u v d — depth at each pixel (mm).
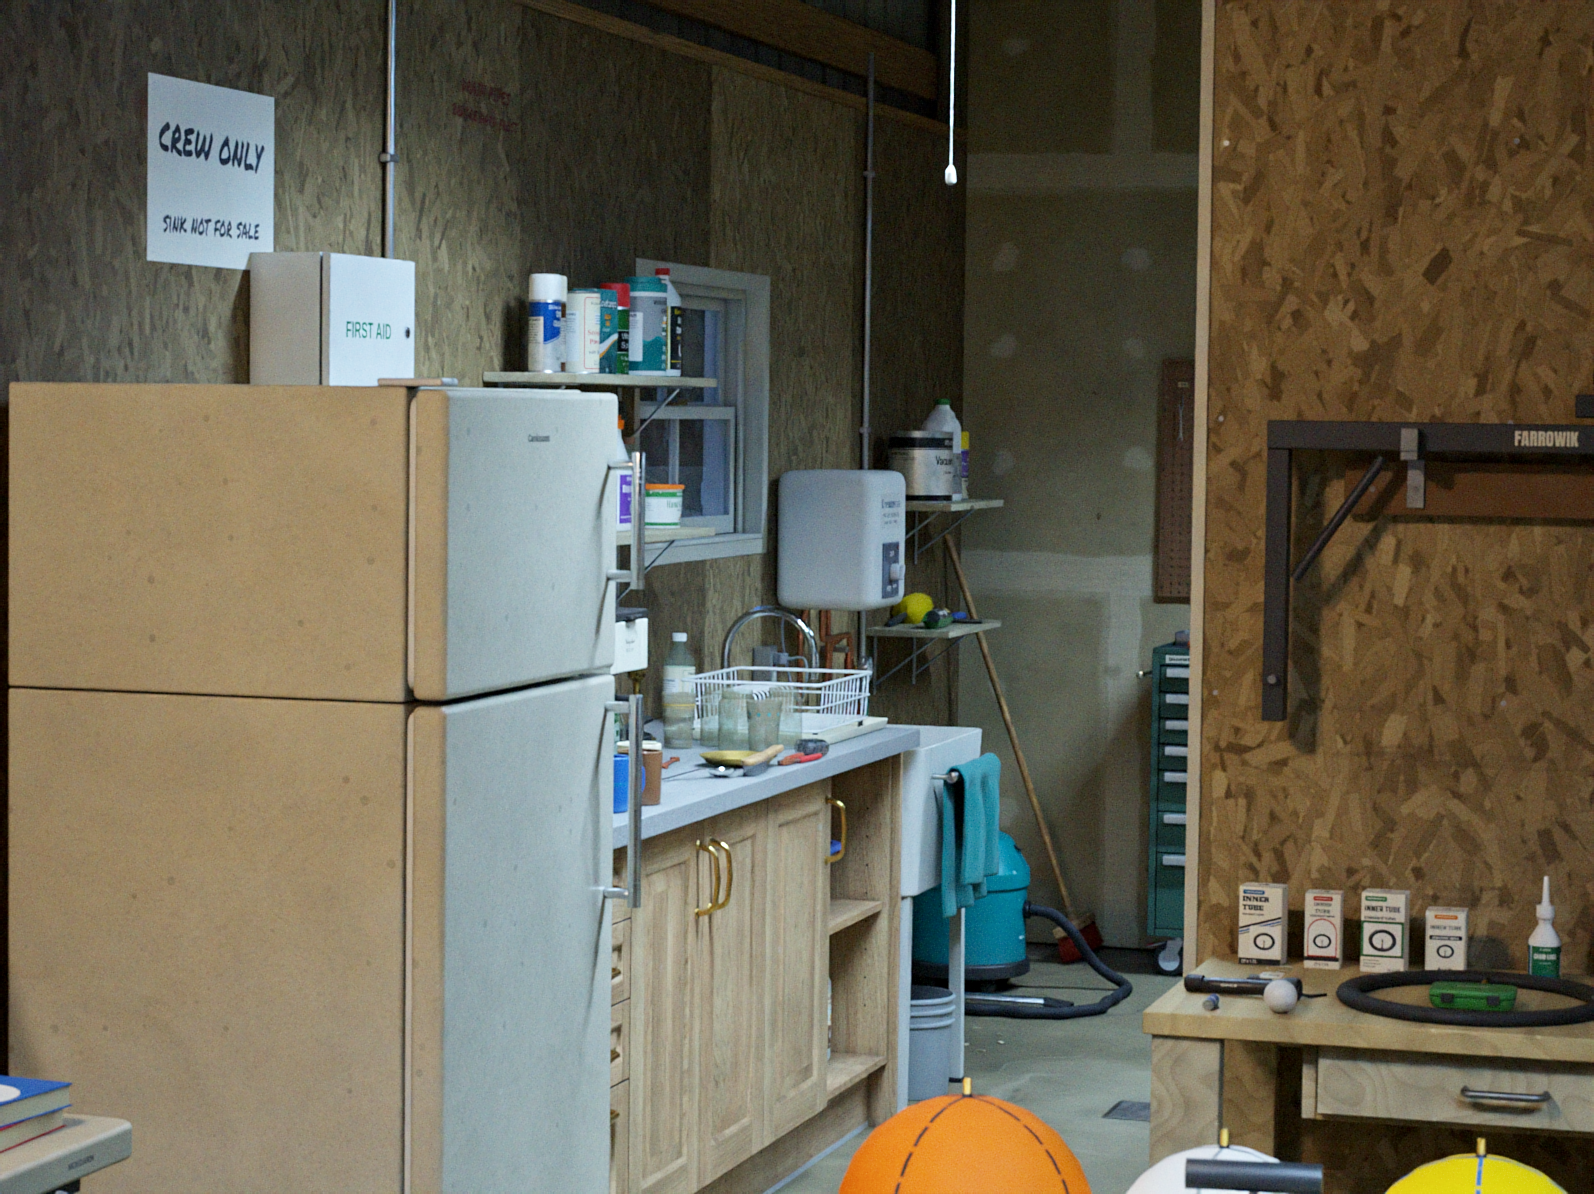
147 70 5578
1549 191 4808
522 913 5256
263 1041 5054
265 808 5035
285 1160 5053
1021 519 10612
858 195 9492
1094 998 9707
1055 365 10558
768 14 9014
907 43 10315
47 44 5270
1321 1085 4452
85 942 5132
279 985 5042
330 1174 5033
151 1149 5116
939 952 9724
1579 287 4802
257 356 5953
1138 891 10560
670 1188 6419
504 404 5128
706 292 8440
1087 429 10539
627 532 7371
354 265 5998
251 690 5033
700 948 6545
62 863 5137
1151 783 10049
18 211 5204
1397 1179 4935
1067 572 10578
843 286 9380
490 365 7004
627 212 7744
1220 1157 3059
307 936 5025
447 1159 5002
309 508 4992
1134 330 10482
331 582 4988
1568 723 4835
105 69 5446
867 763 7461
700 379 7631
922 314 10165
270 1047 5051
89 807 5119
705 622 8350
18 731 5148
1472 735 4875
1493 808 4871
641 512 5542
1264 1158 3075
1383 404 4889
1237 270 4941
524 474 5212
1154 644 10509
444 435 4928
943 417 9879
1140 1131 7913
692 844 6482
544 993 5354
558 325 6987
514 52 7076
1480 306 4843
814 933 7285
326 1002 5022
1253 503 4950
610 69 7613
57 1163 4094
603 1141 5627
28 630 5135
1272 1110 4912
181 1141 5101
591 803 5529
